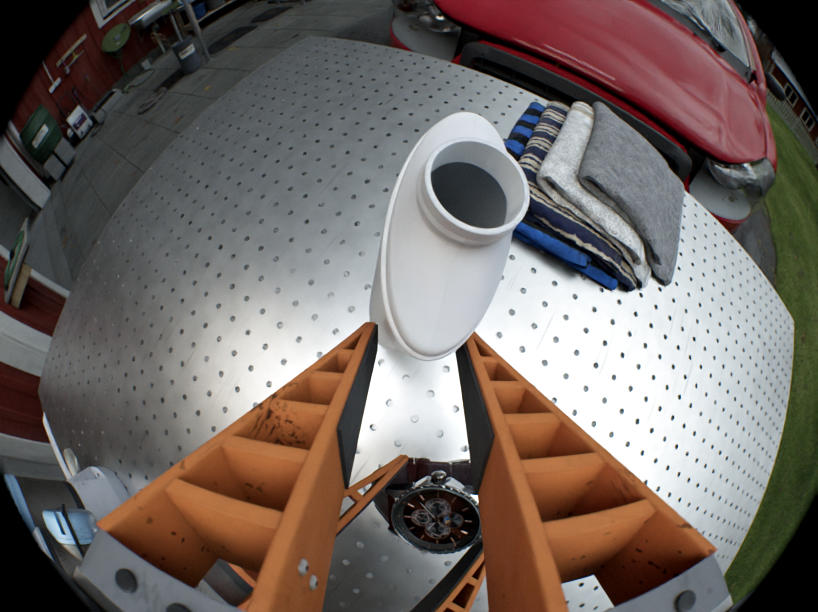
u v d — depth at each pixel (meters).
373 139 0.367
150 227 0.338
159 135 1.567
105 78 1.704
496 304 0.299
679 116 0.467
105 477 0.210
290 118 0.388
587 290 0.302
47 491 0.098
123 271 0.319
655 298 0.299
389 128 0.373
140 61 2.059
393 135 0.368
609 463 0.050
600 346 0.284
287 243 0.322
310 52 0.458
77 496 0.145
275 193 0.343
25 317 0.507
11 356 0.363
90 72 1.384
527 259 0.313
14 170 0.804
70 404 0.255
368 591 0.213
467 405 0.094
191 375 0.278
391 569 0.222
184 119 1.594
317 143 0.367
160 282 0.311
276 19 2.124
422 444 0.261
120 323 0.295
